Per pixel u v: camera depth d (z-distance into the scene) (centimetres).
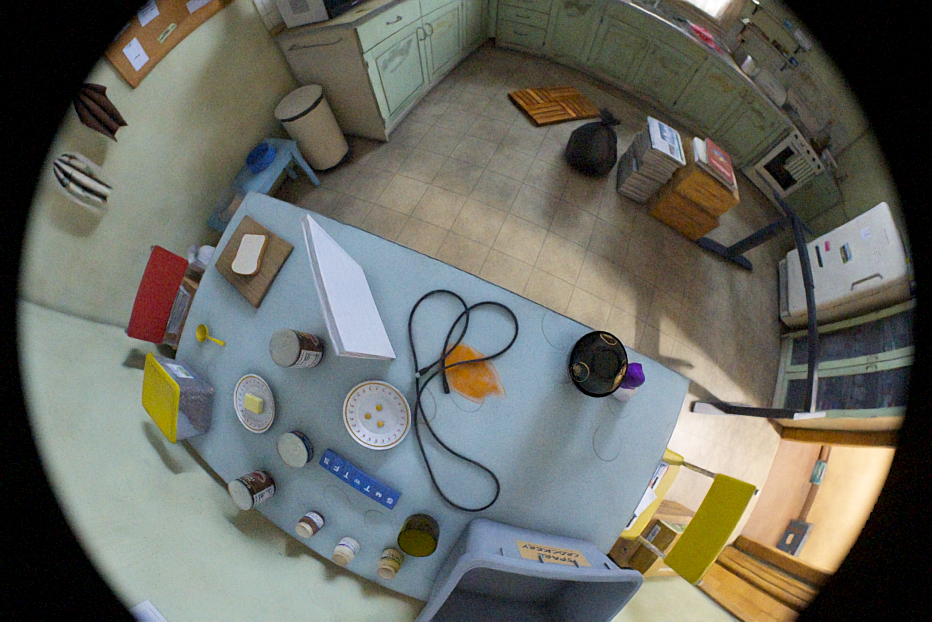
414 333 56.9
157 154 54.5
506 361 55.9
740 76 76.9
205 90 58.7
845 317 61.6
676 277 137.6
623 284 136.6
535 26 140.1
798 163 87.9
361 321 42.9
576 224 142.4
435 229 141.5
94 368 32.4
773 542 89.0
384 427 53.1
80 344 29.2
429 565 47.4
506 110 158.5
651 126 105.7
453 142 152.4
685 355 129.6
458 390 54.9
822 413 51.3
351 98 118.5
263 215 62.6
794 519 88.1
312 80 106.1
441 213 143.2
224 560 28.1
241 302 58.2
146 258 72.3
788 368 112.0
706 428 121.3
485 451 52.8
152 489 27.5
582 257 139.0
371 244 60.4
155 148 51.6
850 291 50.4
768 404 121.3
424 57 123.8
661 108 163.2
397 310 57.7
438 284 58.7
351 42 77.3
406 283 58.7
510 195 145.2
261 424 51.9
